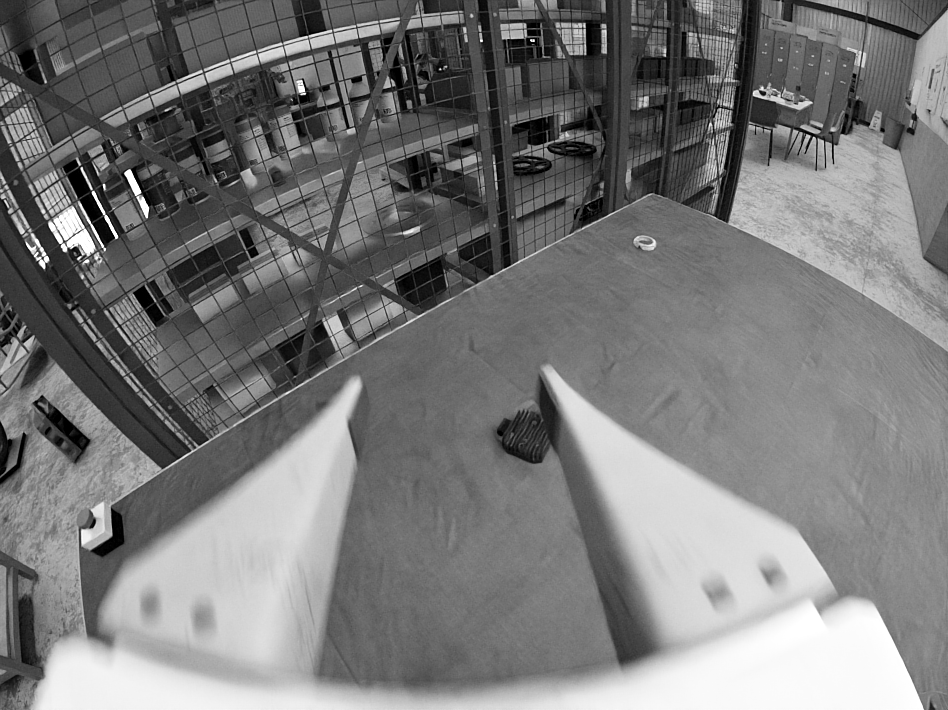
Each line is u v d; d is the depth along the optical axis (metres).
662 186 1.610
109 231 0.818
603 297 0.803
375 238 1.163
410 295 1.393
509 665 0.366
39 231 0.434
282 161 0.968
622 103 1.116
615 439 0.081
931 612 0.228
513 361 0.707
